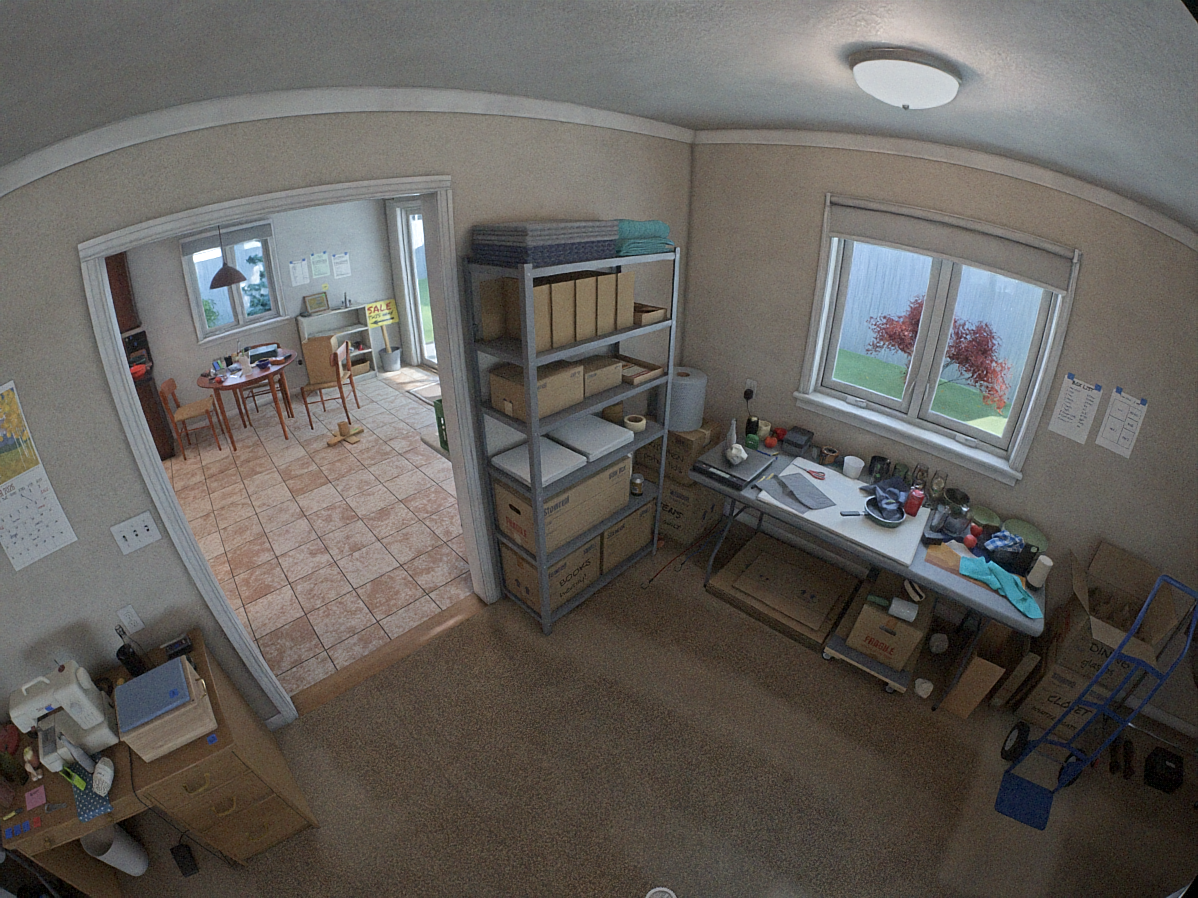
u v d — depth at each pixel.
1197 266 0.789
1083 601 1.358
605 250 1.799
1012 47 0.464
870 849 1.299
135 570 1.192
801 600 2.437
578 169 2.000
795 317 2.467
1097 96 0.431
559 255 1.644
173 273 3.805
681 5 0.720
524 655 2.285
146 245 3.467
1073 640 1.381
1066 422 1.572
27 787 0.560
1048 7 0.268
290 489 3.551
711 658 2.250
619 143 2.105
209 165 1.011
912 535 1.874
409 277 5.557
